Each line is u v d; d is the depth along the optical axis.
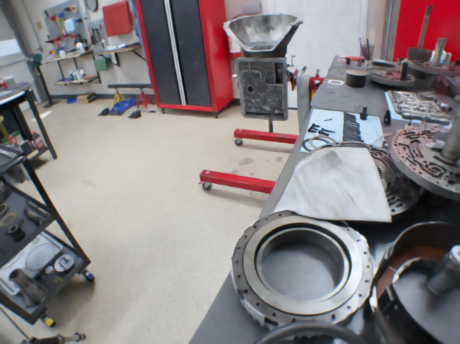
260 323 0.315
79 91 4.549
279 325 0.277
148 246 1.549
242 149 2.386
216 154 2.357
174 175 2.150
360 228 0.427
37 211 1.129
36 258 1.287
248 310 0.311
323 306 0.284
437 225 0.317
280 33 1.562
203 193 1.925
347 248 0.351
